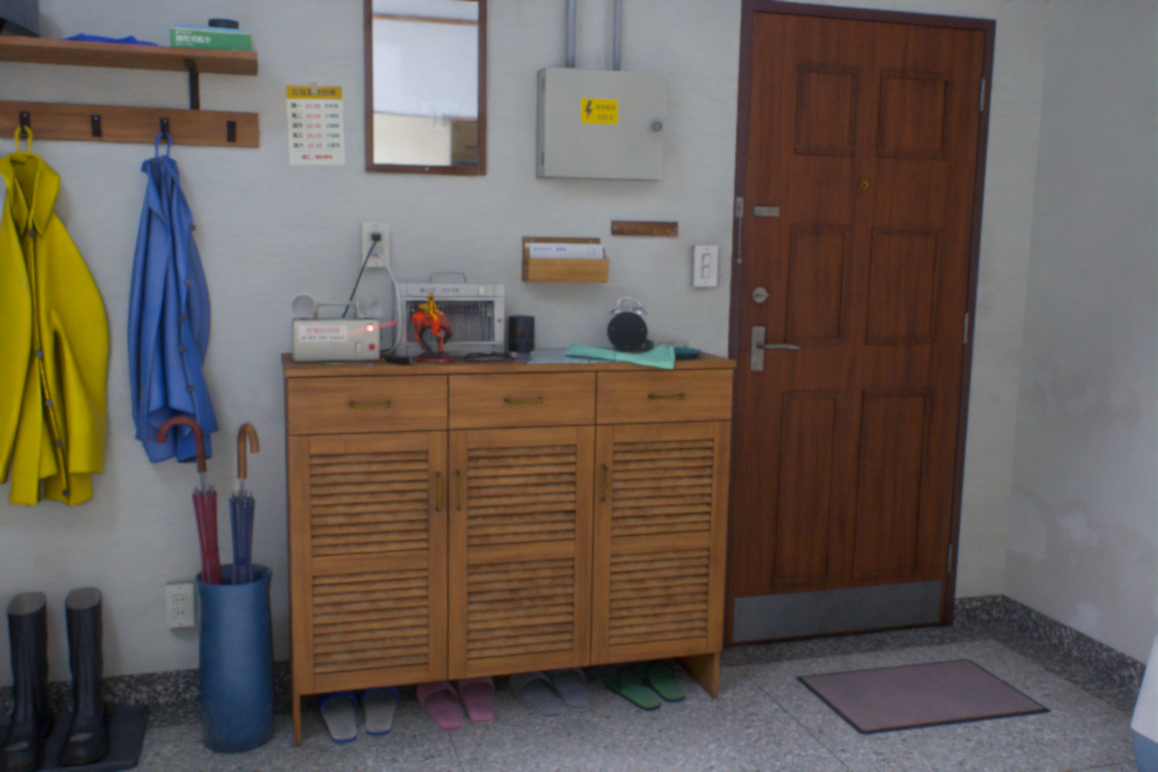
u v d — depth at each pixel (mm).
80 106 2763
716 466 3036
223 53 2580
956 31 3468
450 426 2800
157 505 2976
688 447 3005
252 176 2923
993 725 3030
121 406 2912
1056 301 3553
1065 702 3190
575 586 2966
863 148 3434
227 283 2944
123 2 2773
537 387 2852
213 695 2761
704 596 3091
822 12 3322
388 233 3012
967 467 3725
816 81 3354
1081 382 3454
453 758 2784
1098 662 3411
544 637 2968
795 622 3614
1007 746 2906
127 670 3017
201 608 2758
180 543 3008
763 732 2961
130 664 3017
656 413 2961
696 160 3280
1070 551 3520
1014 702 3168
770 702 3152
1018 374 3730
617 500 2976
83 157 2798
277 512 3072
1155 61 3141
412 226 3065
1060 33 3506
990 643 3644
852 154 3419
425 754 2802
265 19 2875
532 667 2964
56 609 2940
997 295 3659
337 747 2831
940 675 3353
